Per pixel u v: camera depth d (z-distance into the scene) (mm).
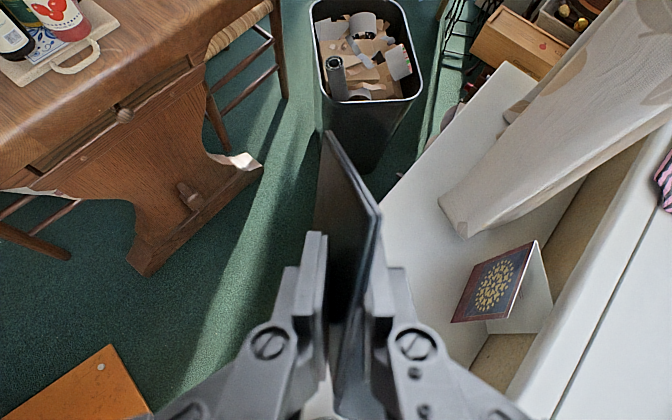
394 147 1411
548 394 293
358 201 84
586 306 324
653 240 356
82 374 1016
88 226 1180
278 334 77
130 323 1088
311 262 94
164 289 1133
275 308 89
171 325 1097
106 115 615
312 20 941
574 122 279
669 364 313
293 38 1560
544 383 296
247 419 58
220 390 69
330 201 124
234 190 1213
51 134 517
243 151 1337
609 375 304
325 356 93
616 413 293
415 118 1472
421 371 65
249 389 63
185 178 954
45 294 1093
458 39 1660
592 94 260
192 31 596
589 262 344
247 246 1209
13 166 504
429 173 573
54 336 1054
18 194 1194
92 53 517
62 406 984
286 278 100
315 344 84
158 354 1065
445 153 590
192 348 1080
